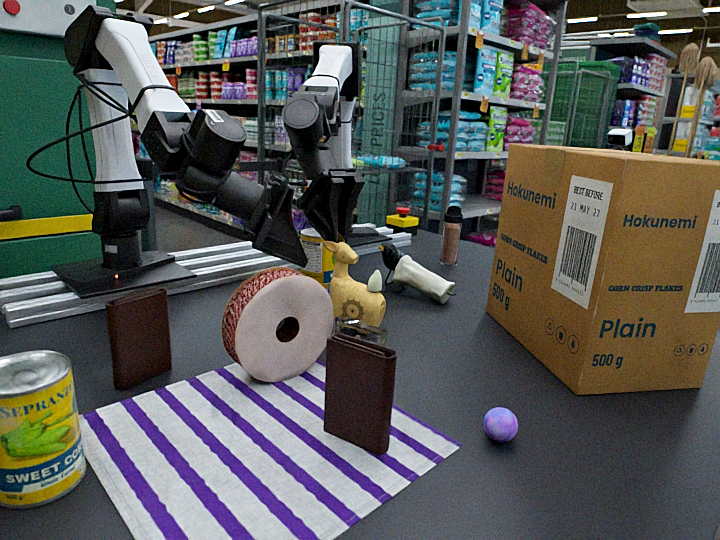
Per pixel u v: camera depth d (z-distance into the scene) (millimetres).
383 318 824
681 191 550
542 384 638
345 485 440
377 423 473
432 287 898
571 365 625
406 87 2960
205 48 4760
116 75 775
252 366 572
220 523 390
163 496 414
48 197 1350
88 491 414
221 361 650
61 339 682
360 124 3277
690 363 631
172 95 700
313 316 611
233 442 489
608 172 556
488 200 3477
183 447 477
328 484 440
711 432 550
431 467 470
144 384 584
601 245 569
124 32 703
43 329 708
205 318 782
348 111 1054
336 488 436
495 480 458
